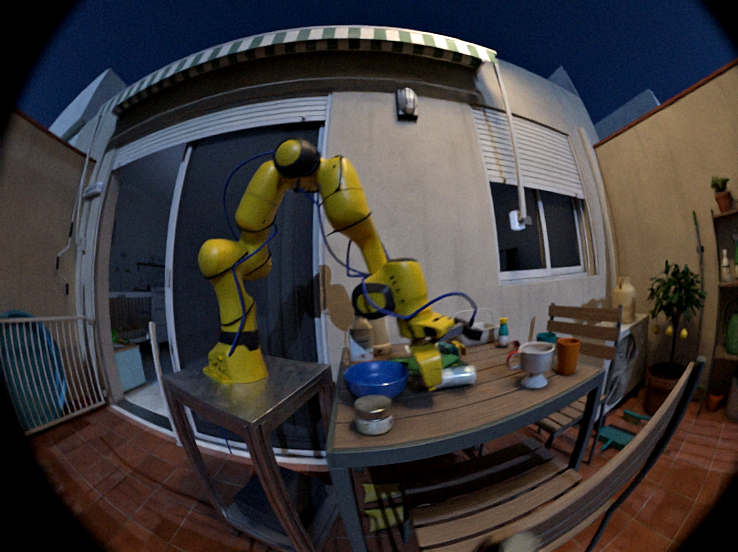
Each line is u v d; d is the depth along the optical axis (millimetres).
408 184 1139
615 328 617
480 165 1225
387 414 350
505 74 1409
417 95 1222
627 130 1008
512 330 1145
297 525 296
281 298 1055
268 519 350
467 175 1201
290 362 687
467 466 455
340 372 663
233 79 1052
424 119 1205
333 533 449
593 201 1397
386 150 1143
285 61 1122
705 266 494
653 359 861
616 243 1326
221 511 320
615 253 1310
